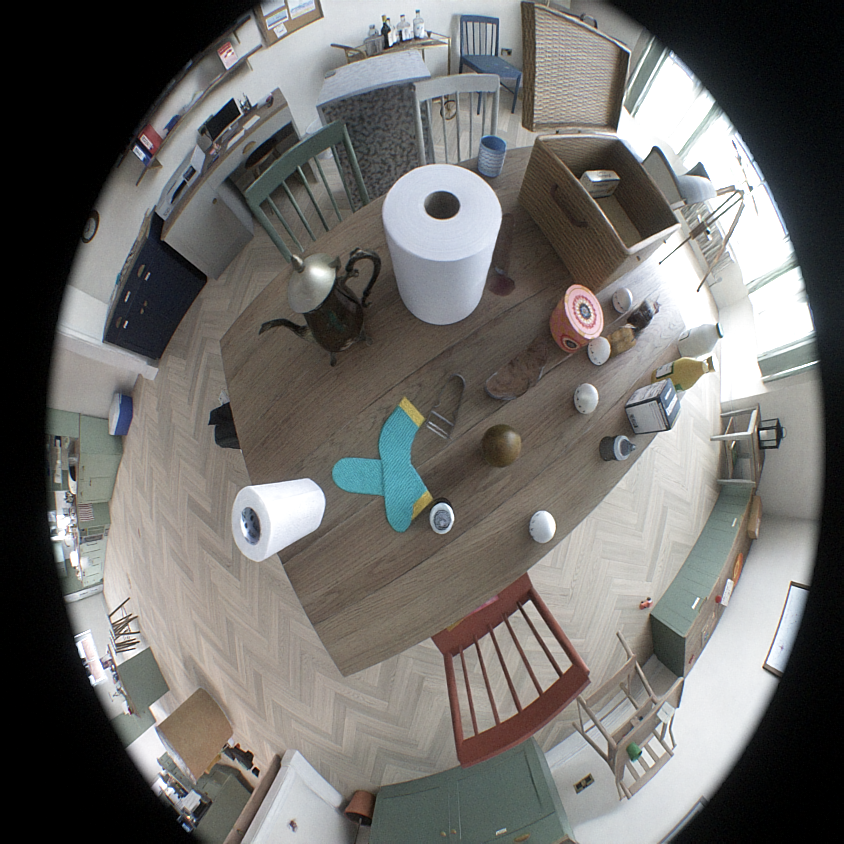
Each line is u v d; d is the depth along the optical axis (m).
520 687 1.274
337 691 1.281
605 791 0.621
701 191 0.384
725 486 1.236
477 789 0.973
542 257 0.581
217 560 1.310
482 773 1.083
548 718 0.421
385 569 0.563
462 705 1.274
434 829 0.754
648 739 0.634
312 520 0.510
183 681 1.267
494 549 0.562
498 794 0.871
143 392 1.362
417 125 0.645
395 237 0.364
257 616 1.298
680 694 0.531
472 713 0.569
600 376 0.571
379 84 0.506
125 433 1.310
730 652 0.523
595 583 1.289
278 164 0.480
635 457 0.564
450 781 1.111
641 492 1.300
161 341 1.249
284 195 1.386
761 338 0.698
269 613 1.299
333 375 0.576
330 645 0.557
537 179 0.467
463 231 0.362
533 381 0.559
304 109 0.991
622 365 0.571
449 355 0.574
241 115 0.648
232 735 1.237
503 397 0.558
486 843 0.554
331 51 0.620
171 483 1.330
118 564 1.310
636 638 1.267
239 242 1.277
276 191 1.390
